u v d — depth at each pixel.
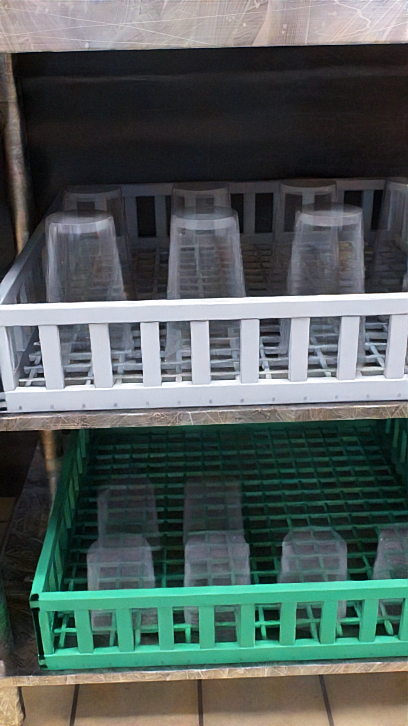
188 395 0.664
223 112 1.061
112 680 0.803
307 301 0.629
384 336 0.789
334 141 1.083
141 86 1.043
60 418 0.663
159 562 0.947
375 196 1.119
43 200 1.107
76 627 0.780
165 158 1.086
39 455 1.198
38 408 0.665
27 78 1.034
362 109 1.065
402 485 1.085
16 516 1.053
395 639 0.805
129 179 1.098
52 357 0.646
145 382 0.659
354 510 1.049
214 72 1.038
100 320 0.631
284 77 1.043
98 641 0.840
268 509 1.042
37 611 0.769
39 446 1.223
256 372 0.658
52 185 1.098
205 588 0.772
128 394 0.662
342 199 1.084
